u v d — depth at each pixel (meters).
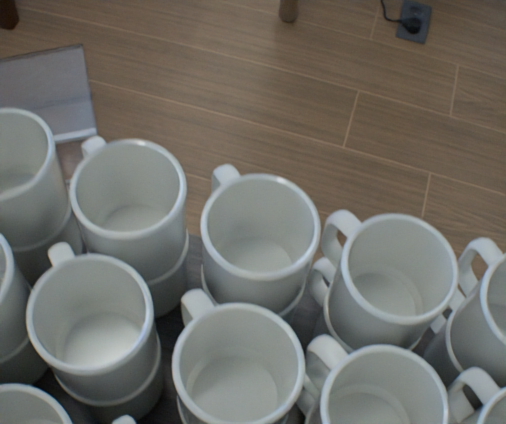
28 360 0.491
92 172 0.474
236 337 0.456
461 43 1.803
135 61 1.693
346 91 1.687
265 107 1.646
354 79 1.709
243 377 0.467
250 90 1.669
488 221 1.529
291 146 1.594
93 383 0.409
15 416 0.423
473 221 1.527
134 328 0.480
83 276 0.442
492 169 1.602
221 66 1.701
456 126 1.658
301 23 1.794
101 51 1.704
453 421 0.471
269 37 1.761
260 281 0.430
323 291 0.567
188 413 0.403
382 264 0.509
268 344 0.447
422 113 1.670
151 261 0.471
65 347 0.469
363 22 1.813
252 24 1.781
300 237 0.489
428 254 0.468
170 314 0.580
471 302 0.450
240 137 1.597
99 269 0.437
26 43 1.706
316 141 1.606
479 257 1.482
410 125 1.649
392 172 1.577
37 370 0.516
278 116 1.635
